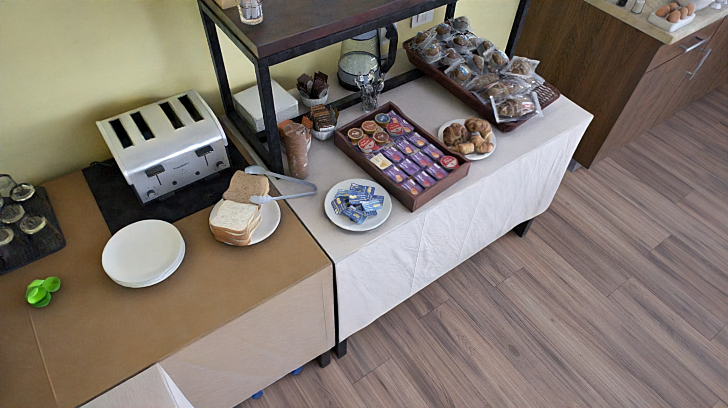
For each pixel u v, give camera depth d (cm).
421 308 203.5
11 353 109.0
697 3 191.9
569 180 255.4
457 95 172.1
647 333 200.7
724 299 212.8
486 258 221.2
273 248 130.2
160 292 120.3
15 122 129.3
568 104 176.1
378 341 193.2
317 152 154.6
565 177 256.7
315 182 146.2
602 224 237.1
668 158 269.7
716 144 279.1
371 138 153.8
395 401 178.5
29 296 114.5
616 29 202.1
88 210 135.7
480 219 173.4
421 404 178.2
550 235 231.3
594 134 234.1
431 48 168.6
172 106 137.1
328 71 185.3
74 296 118.6
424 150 151.3
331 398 178.2
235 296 120.5
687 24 191.2
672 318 205.6
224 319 116.4
